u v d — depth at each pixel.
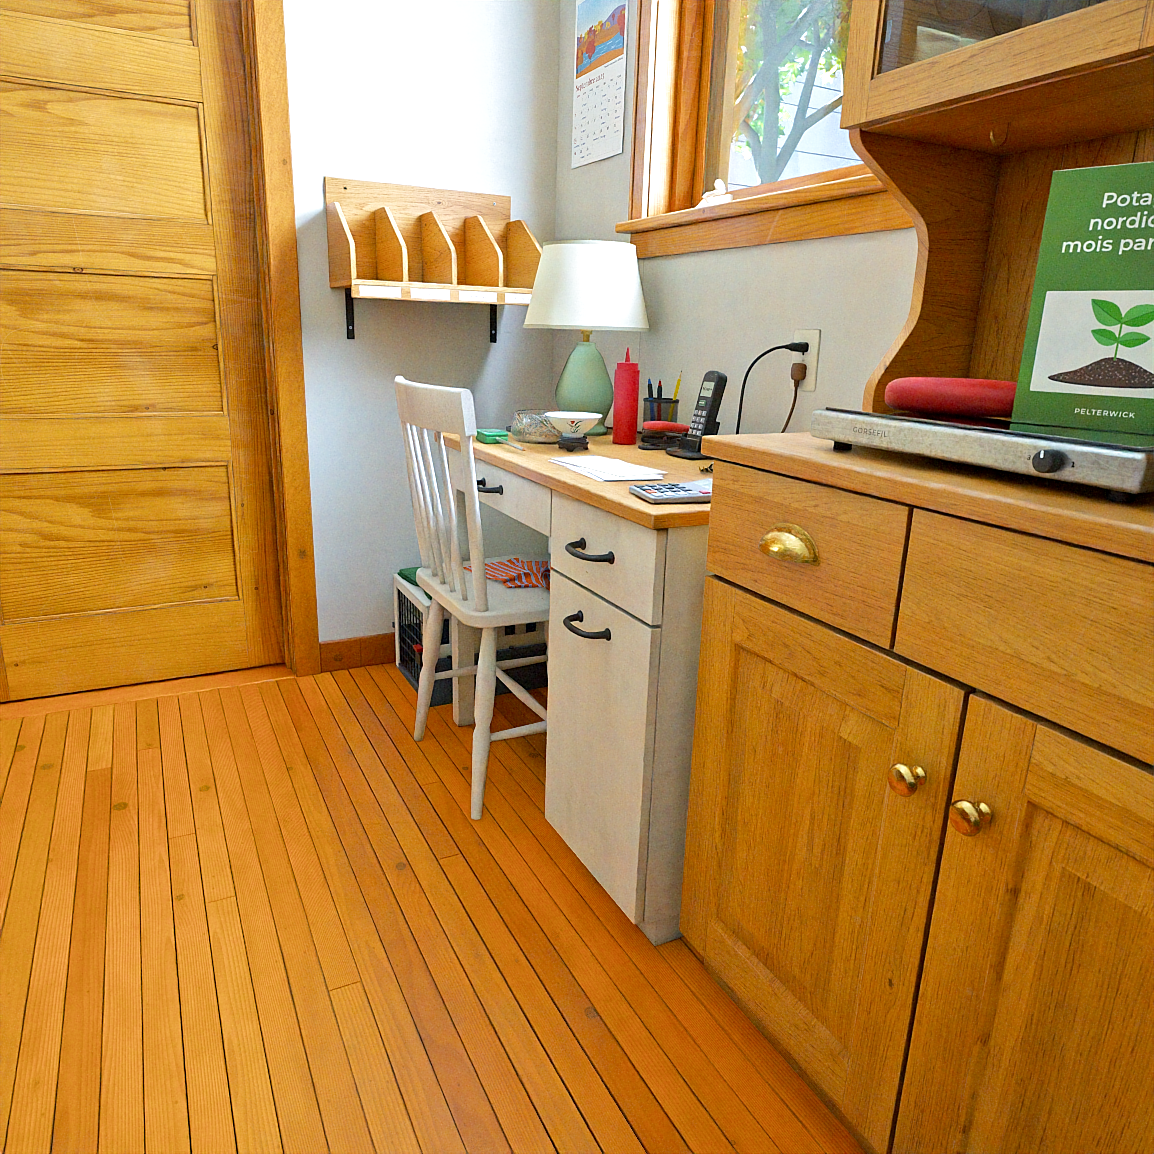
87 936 1.400
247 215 2.176
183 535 2.310
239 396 2.276
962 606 0.803
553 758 1.597
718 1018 1.273
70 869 1.567
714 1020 1.269
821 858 1.018
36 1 1.888
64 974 1.317
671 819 1.346
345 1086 1.139
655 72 1.948
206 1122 1.082
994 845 0.797
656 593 1.220
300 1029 1.230
